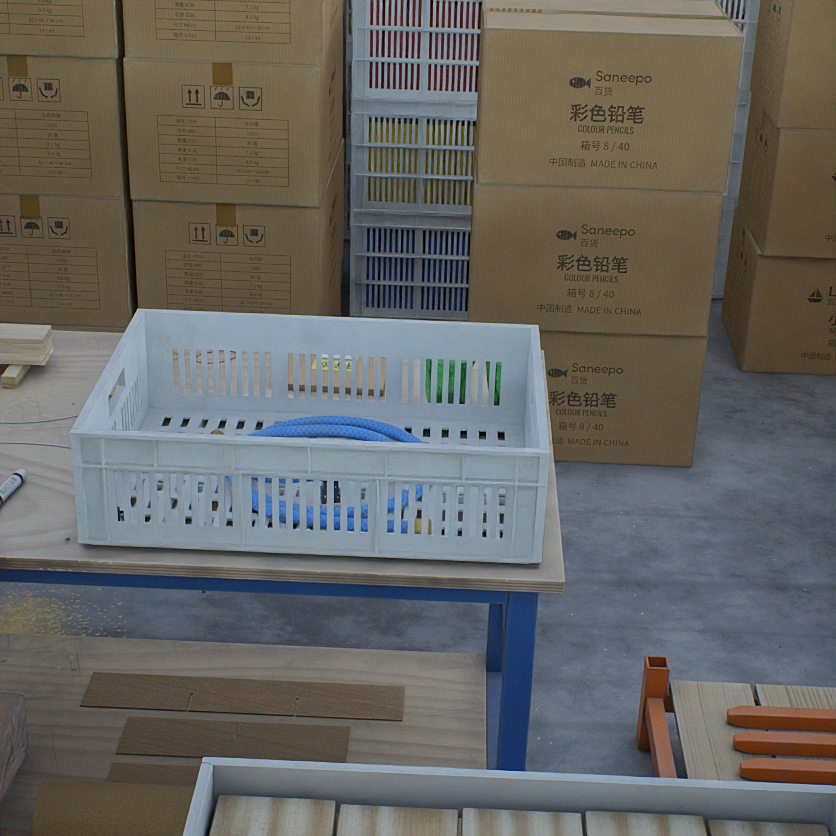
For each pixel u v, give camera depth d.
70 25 3.499
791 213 4.314
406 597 1.988
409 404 2.313
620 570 3.498
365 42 4.453
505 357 2.273
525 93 3.562
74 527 2.021
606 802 1.607
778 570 3.519
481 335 2.259
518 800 1.610
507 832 1.568
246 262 3.741
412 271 4.776
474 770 1.608
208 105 3.569
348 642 3.203
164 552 1.970
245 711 2.660
